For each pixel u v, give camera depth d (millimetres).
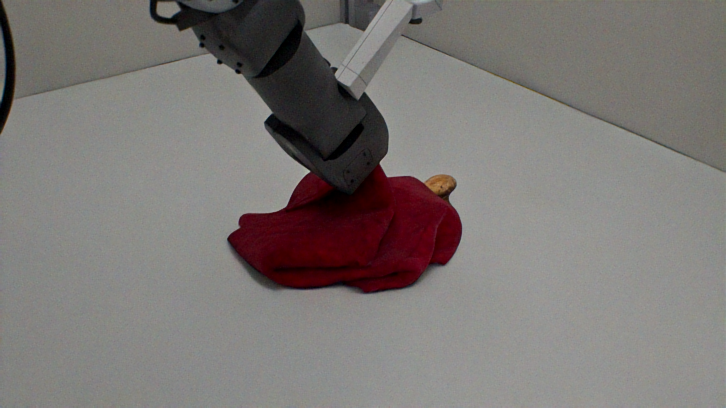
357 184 1116
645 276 1128
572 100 1518
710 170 1341
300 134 1030
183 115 1515
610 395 957
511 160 1374
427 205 1166
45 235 1223
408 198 1175
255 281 1131
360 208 1158
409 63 1679
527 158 1379
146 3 1642
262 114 1514
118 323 1067
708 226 1218
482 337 1037
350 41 1771
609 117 1470
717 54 1299
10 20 1533
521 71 1586
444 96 1561
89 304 1097
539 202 1275
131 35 1647
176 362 1009
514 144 1416
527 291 1107
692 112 1354
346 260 1107
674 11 1333
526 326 1052
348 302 1094
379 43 1014
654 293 1100
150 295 1111
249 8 905
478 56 1654
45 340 1043
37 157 1403
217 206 1278
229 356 1016
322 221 1143
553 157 1380
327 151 1040
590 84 1481
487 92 1572
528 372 988
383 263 1113
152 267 1159
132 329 1057
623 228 1217
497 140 1427
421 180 1329
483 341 1031
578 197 1284
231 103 1551
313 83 982
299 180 1334
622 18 1404
